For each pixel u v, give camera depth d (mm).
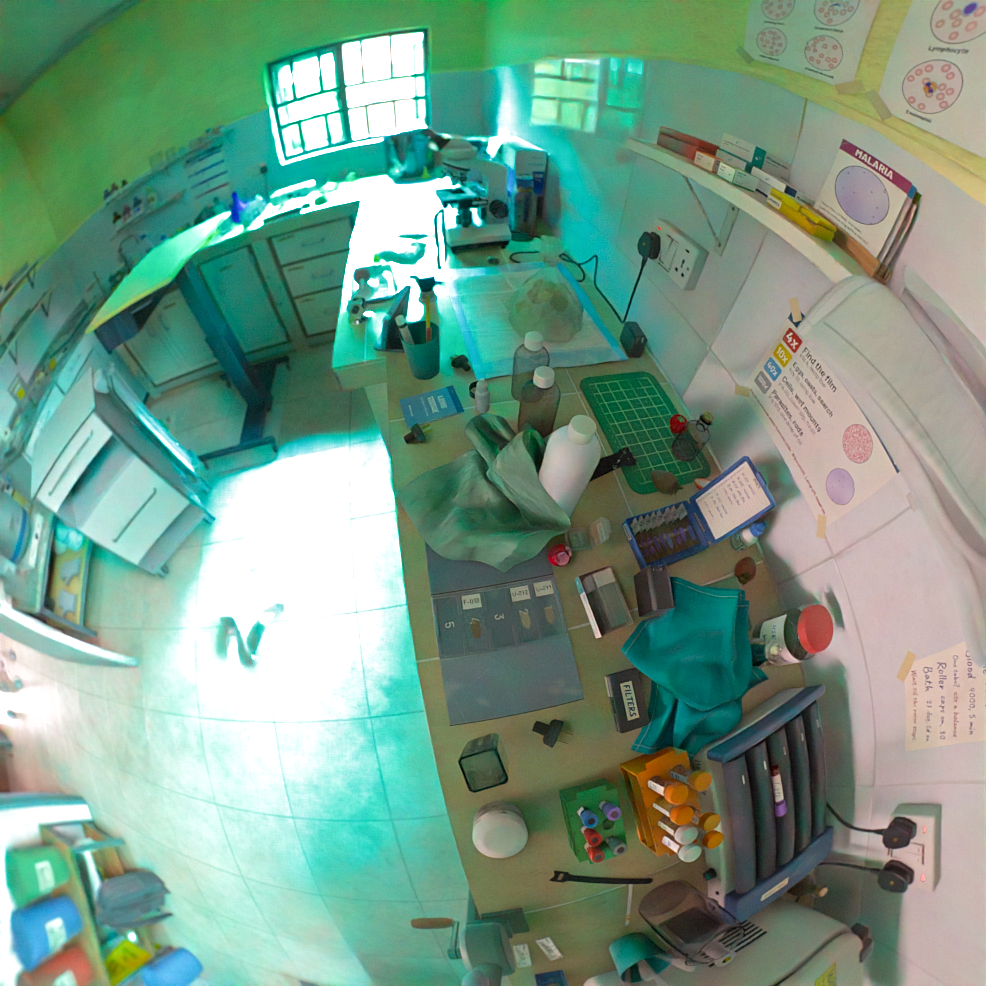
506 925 213
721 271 464
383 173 1616
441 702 404
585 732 384
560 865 286
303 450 1658
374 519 1482
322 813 876
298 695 1106
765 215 217
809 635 324
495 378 680
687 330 598
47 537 835
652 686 401
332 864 755
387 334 656
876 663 253
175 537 1278
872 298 135
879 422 136
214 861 607
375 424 1738
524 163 915
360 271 829
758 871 176
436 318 782
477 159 749
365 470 1603
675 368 666
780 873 150
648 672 396
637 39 299
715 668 372
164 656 1101
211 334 1267
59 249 795
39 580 711
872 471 281
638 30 272
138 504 1017
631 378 689
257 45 544
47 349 1005
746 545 479
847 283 153
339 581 1343
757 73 155
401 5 611
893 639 231
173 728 940
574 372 694
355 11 573
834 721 305
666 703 383
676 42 232
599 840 251
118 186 835
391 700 1125
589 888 260
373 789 951
